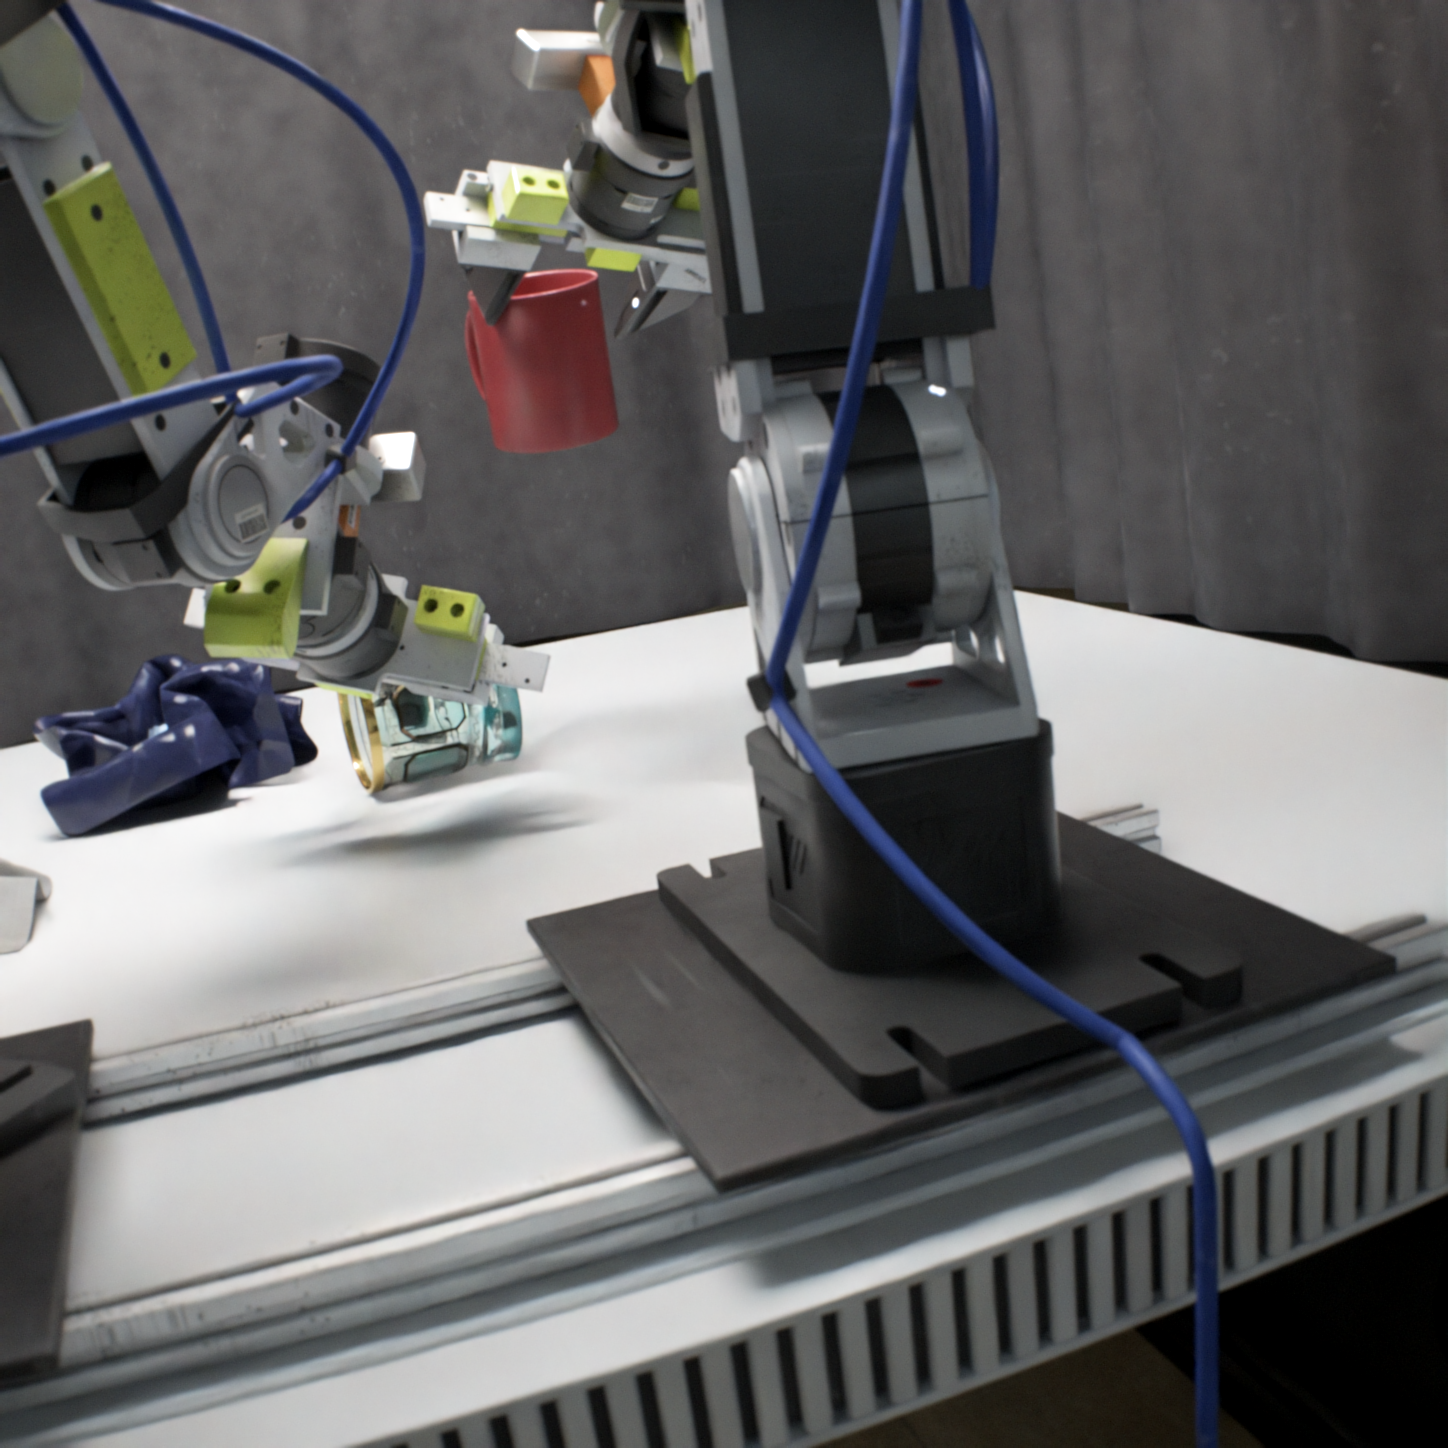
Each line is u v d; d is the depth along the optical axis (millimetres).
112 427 573
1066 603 1246
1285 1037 470
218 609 642
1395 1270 1245
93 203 531
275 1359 374
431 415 1336
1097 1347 1522
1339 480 943
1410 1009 477
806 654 511
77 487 604
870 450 470
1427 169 832
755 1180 394
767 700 464
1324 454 960
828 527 427
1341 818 662
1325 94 865
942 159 1338
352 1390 363
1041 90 1153
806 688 473
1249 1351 1157
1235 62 959
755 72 473
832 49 475
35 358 561
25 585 1252
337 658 737
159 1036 541
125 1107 524
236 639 642
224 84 1217
